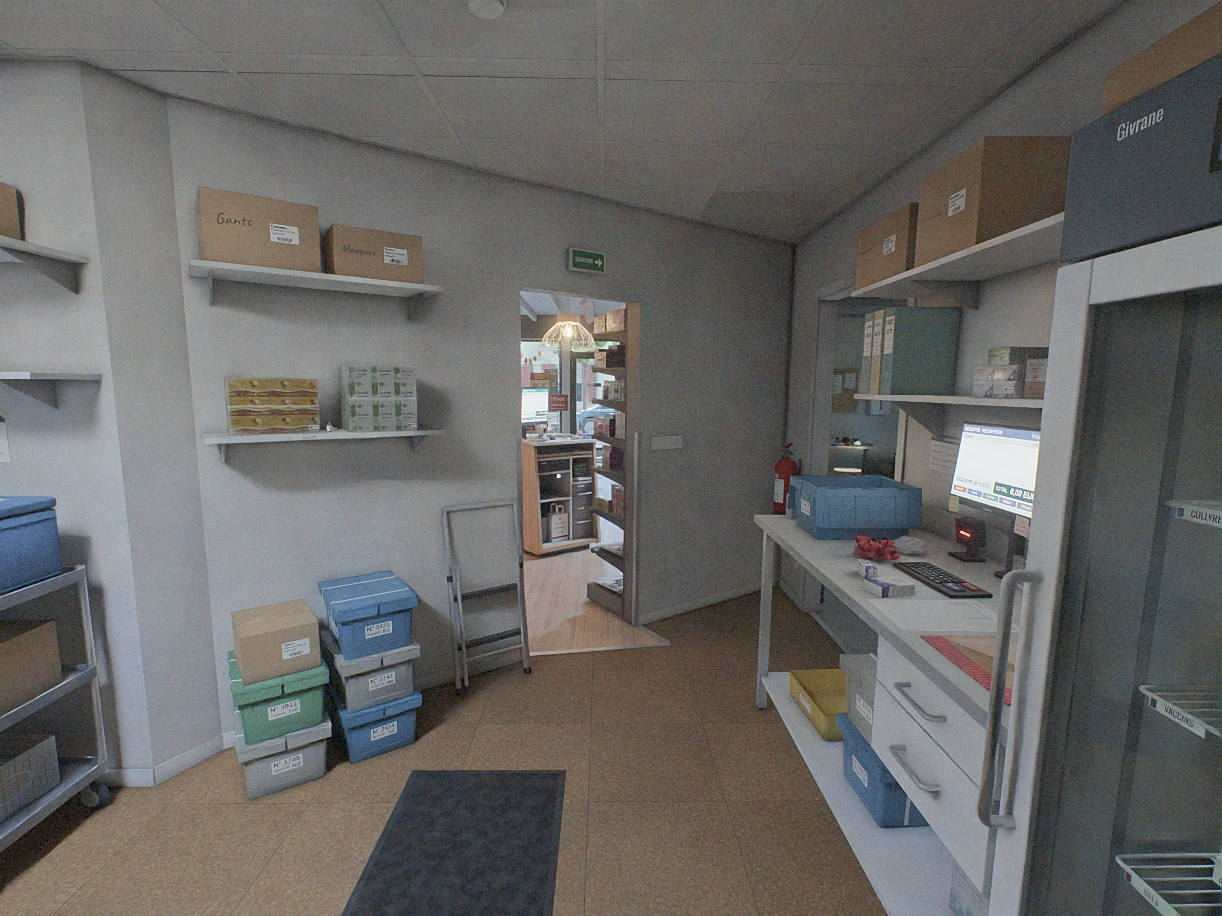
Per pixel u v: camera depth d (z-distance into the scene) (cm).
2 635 178.8
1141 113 70.5
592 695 284.6
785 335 419.2
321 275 216.8
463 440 285.9
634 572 362.1
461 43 173.7
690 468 378.6
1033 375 157.1
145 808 206.3
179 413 217.2
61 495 203.0
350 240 222.9
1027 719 88.7
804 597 390.2
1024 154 164.4
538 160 263.4
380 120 224.9
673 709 272.9
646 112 216.3
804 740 221.4
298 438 221.2
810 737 223.3
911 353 220.9
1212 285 62.5
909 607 154.6
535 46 174.9
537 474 501.1
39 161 188.4
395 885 175.0
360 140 242.9
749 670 311.2
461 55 180.0
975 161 168.1
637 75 190.7
